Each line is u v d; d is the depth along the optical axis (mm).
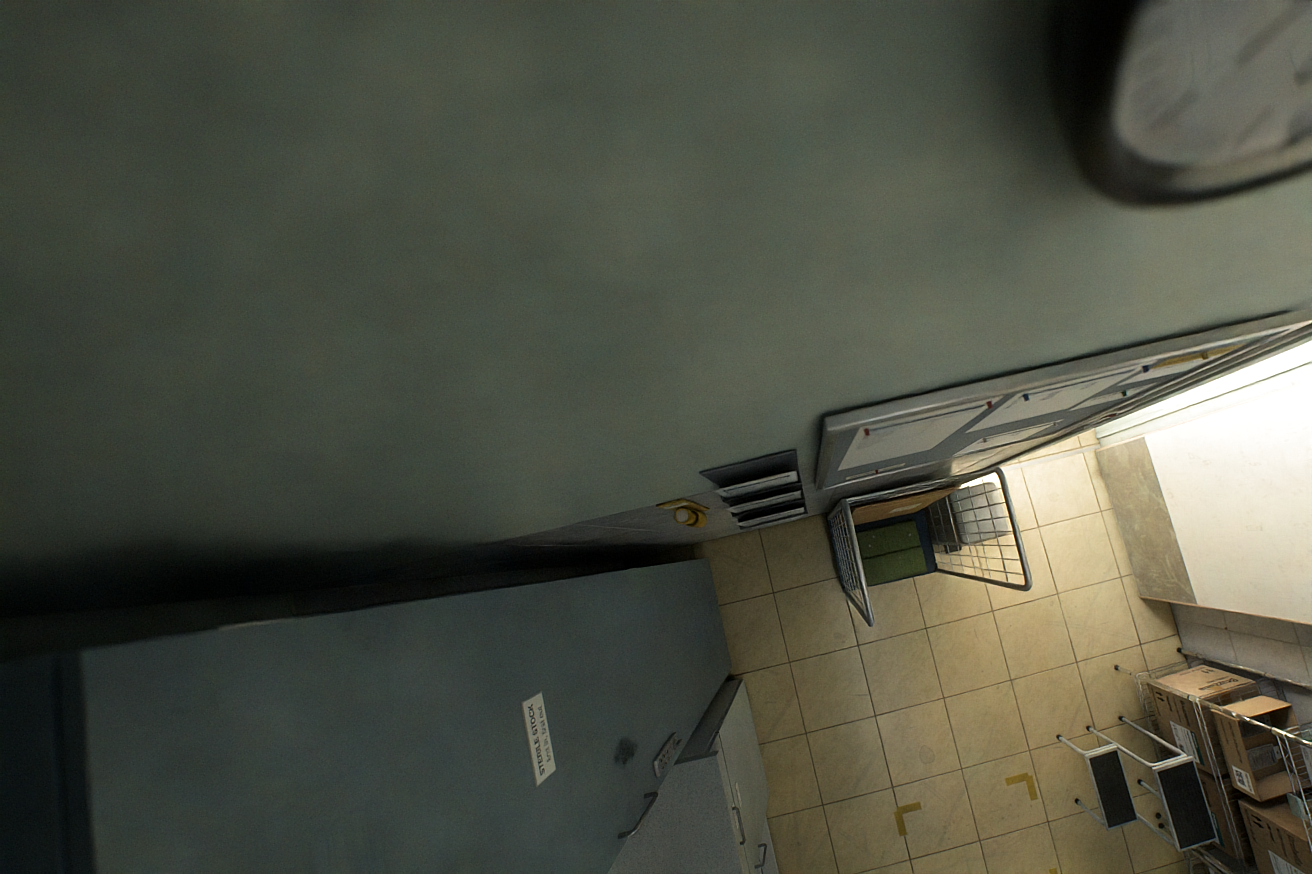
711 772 1298
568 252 167
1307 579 1420
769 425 471
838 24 112
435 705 527
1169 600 2039
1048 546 2271
